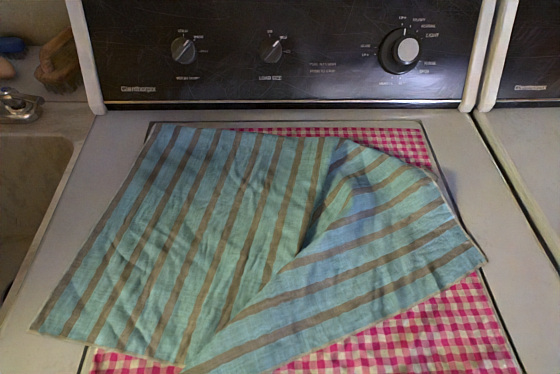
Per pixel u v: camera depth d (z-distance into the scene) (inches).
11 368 12.63
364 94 21.28
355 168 18.65
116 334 13.19
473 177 18.83
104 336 13.14
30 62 27.27
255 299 13.50
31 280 14.59
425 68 20.88
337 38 19.94
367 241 15.97
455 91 21.53
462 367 12.94
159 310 13.79
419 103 21.77
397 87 21.23
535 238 16.66
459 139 20.61
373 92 21.27
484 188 18.39
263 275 14.68
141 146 19.42
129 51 19.59
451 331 13.70
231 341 12.60
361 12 19.48
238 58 20.06
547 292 15.00
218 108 21.40
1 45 26.29
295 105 21.48
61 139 22.93
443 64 20.85
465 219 17.15
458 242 16.10
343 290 14.54
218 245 15.61
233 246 15.51
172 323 13.47
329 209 16.97
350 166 18.72
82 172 18.16
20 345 13.09
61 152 24.09
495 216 17.32
